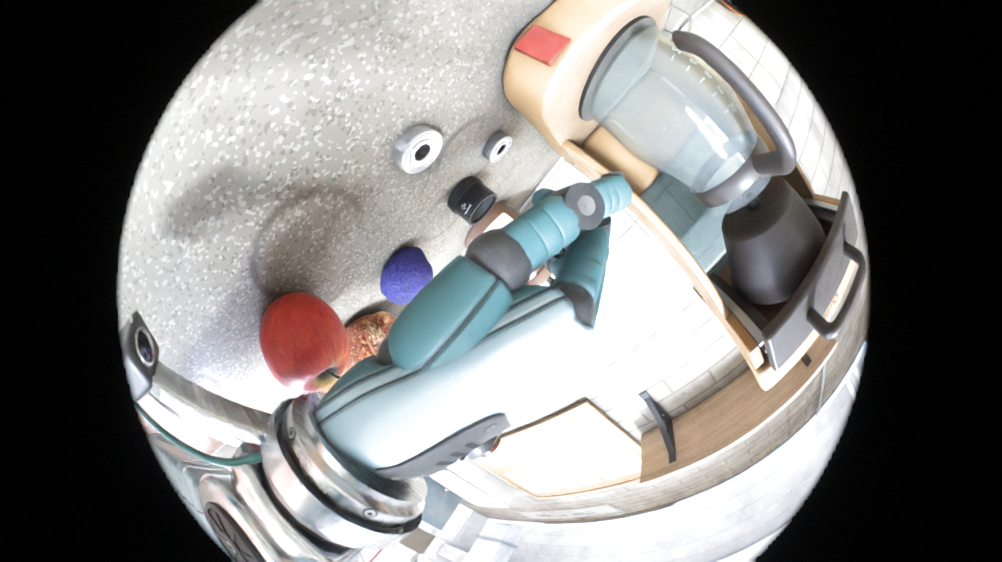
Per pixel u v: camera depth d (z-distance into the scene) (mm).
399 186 145
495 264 55
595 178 257
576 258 67
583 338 57
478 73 103
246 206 56
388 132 99
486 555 1276
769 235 89
